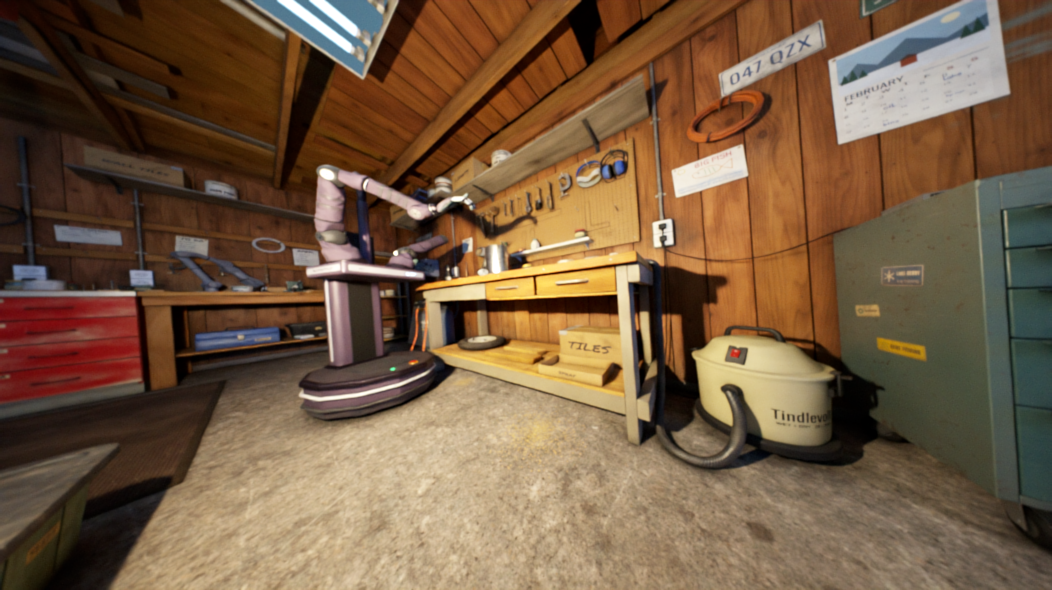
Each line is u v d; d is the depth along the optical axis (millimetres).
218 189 1852
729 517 469
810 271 822
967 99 626
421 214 938
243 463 699
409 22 1075
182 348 1769
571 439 750
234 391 1334
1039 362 374
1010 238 383
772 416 610
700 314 1033
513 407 990
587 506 507
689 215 1041
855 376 715
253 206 2015
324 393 903
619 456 661
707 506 496
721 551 409
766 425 619
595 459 653
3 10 791
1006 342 389
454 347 1579
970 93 623
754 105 850
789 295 857
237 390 1349
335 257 963
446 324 1960
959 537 415
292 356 2258
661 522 465
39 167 1422
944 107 647
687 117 1027
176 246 1794
